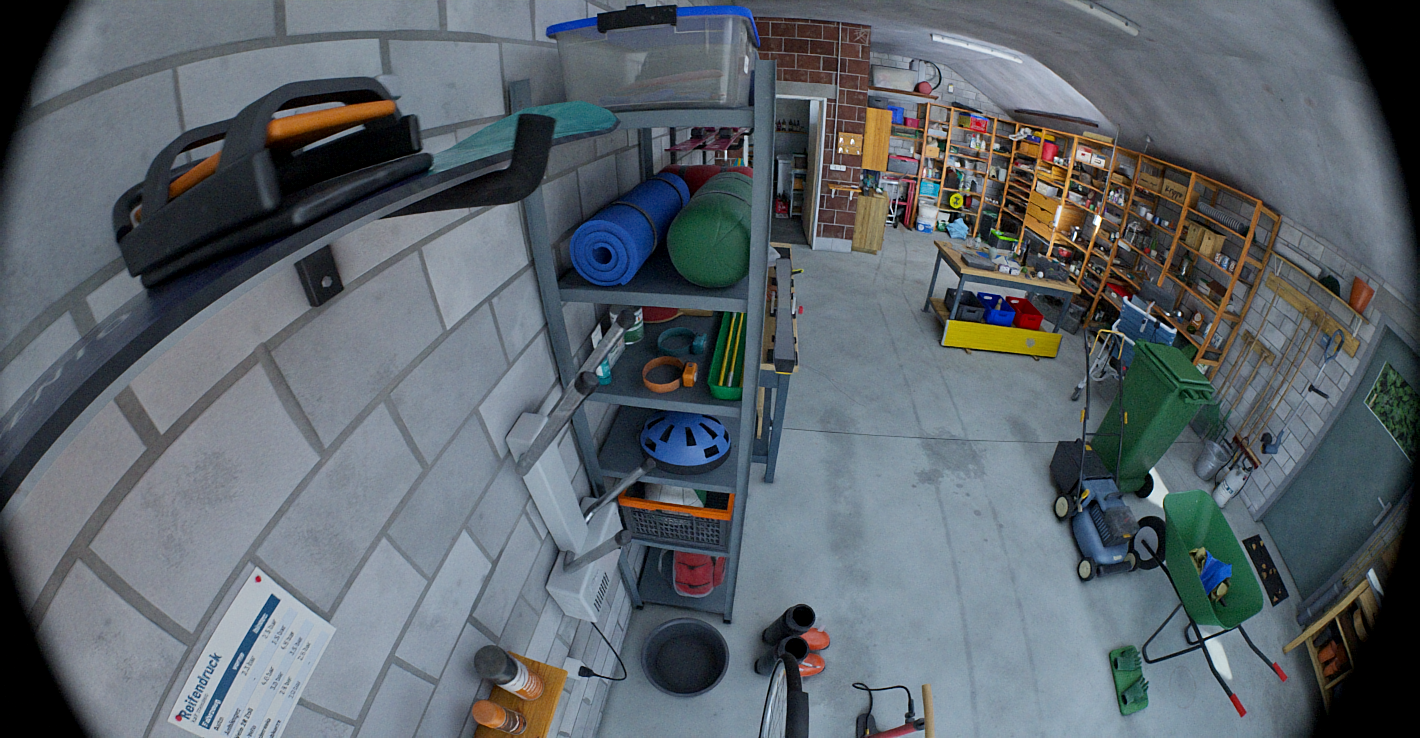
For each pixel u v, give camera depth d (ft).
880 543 6.350
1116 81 6.892
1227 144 4.178
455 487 1.894
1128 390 5.893
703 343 3.577
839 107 14.272
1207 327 6.730
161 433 0.477
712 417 3.802
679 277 2.804
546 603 2.890
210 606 0.519
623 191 3.996
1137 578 4.495
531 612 2.637
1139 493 5.946
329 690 0.871
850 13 10.750
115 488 0.301
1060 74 9.415
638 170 4.358
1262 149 2.959
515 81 1.888
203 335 0.624
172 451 0.507
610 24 1.724
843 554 6.246
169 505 0.468
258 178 0.309
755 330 2.573
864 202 16.590
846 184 16.035
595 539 3.247
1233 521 4.376
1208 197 6.279
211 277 0.277
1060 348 11.261
